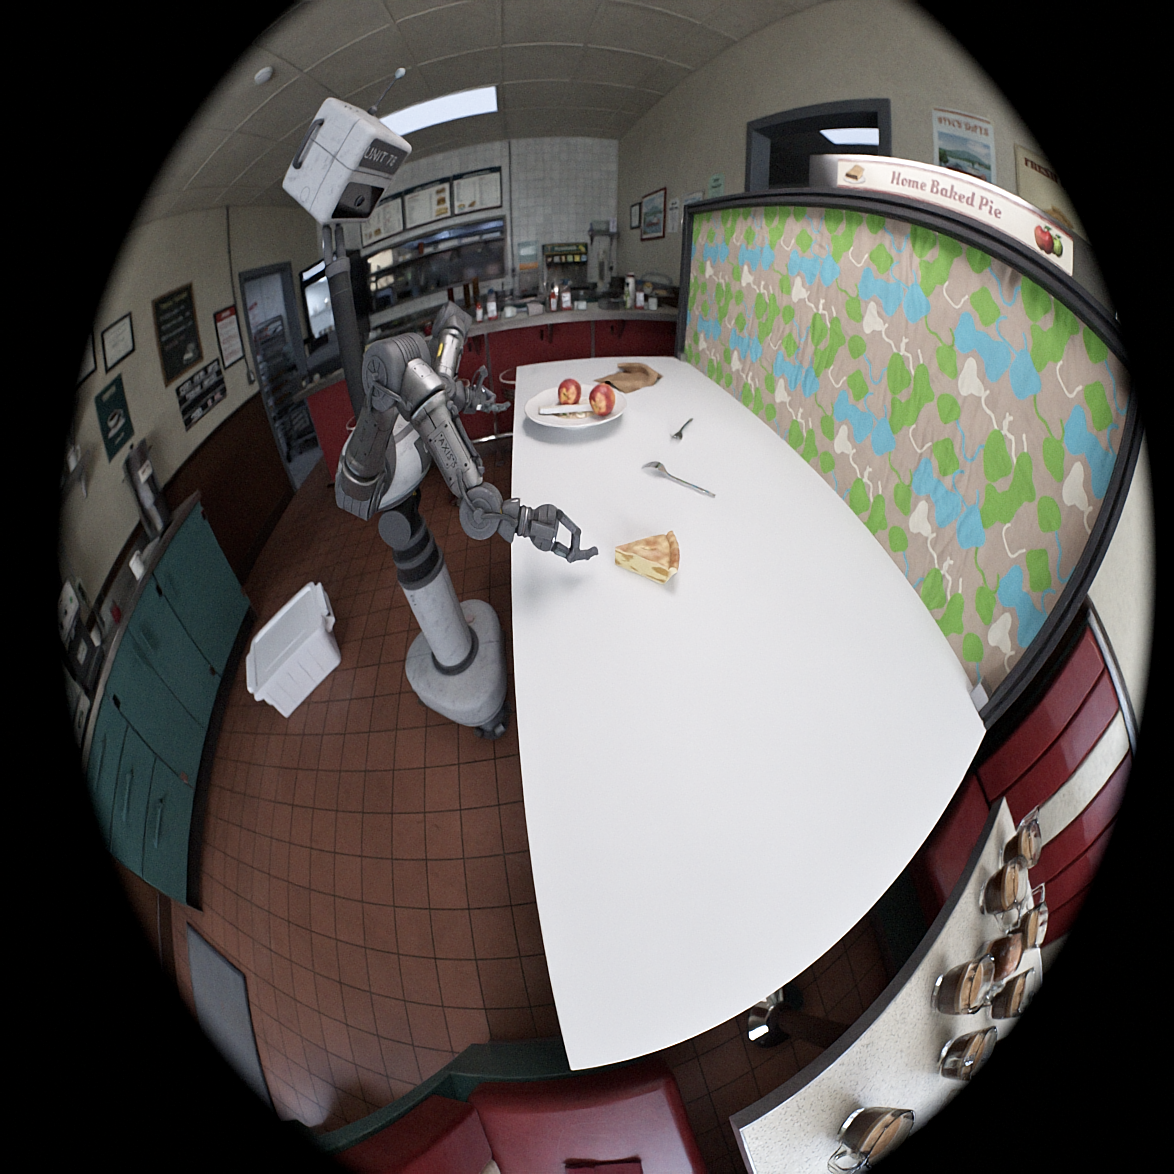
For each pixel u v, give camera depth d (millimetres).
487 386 2195
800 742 339
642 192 2418
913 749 297
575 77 1228
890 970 384
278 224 1198
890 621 451
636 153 2262
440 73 788
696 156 1494
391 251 4334
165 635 452
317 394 1687
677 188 1861
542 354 2181
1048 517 147
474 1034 437
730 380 1135
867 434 586
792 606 481
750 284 875
